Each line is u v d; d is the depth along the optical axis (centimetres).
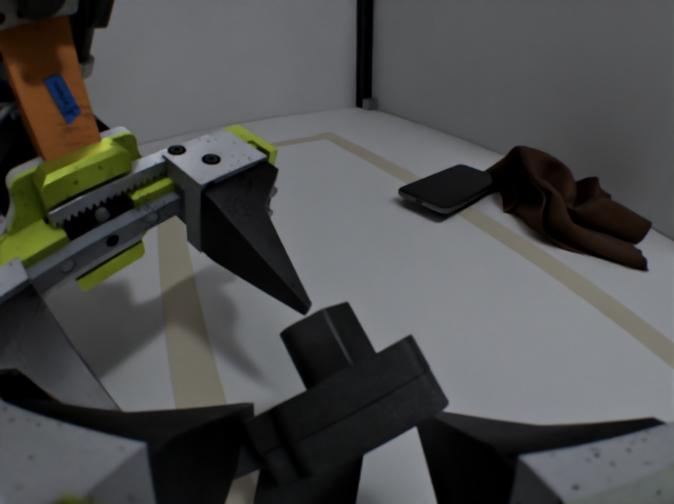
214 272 26.7
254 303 23.8
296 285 12.2
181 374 18.6
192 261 28.0
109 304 23.4
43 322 7.3
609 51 30.6
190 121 65.3
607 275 25.8
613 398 16.1
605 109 34.3
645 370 17.3
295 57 68.5
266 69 67.1
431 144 55.3
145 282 25.6
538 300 23.5
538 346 20.0
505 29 42.6
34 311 7.3
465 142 57.3
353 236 31.0
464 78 53.6
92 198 10.6
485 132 54.0
